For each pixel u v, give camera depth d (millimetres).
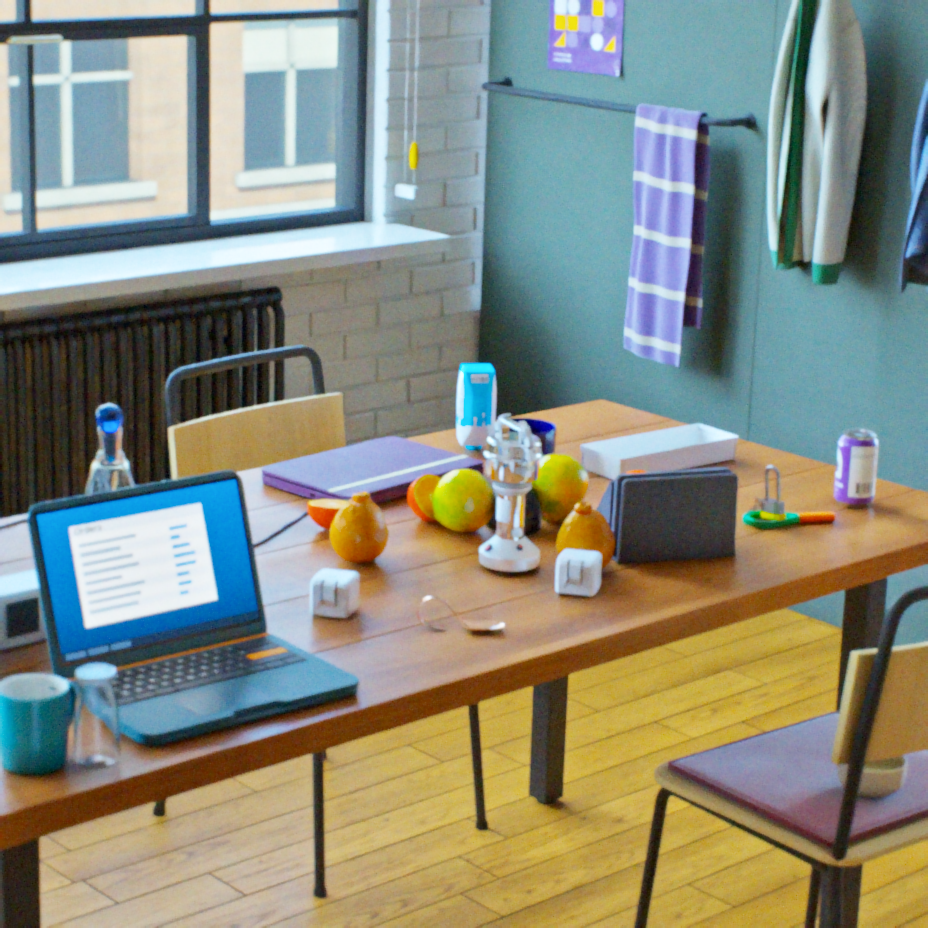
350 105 5864
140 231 5494
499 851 4143
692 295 5447
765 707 4868
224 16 5520
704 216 5376
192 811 4268
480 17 5956
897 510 3722
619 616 3178
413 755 4557
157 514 2933
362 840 4169
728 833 4248
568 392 5940
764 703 4890
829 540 3552
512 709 4812
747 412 5480
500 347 6112
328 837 4177
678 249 5417
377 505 3659
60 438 5196
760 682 5009
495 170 6014
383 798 4352
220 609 2979
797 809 3232
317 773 3904
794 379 5352
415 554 3420
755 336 5422
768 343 5394
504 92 5789
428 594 3244
